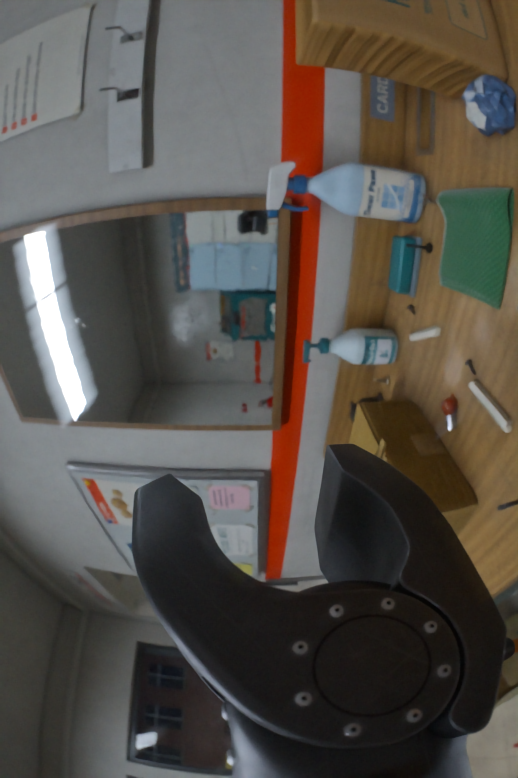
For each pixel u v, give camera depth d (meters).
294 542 1.211
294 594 0.064
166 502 0.100
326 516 0.137
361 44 0.208
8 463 0.945
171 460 0.918
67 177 0.500
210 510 1.013
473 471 0.358
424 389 0.509
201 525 0.087
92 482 0.935
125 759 0.830
